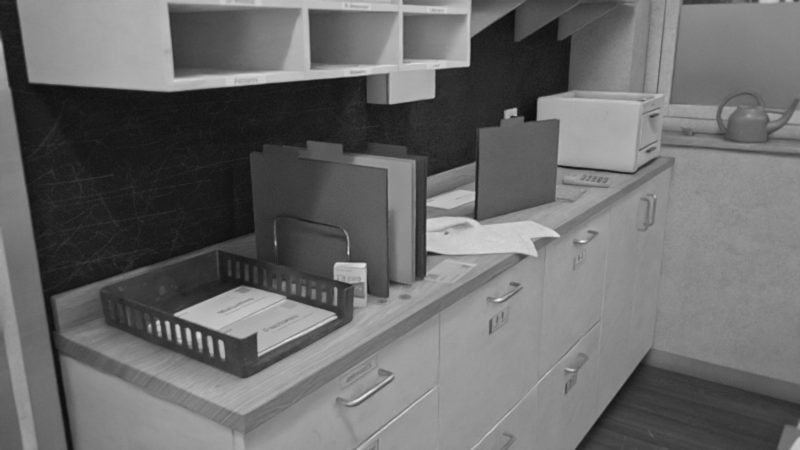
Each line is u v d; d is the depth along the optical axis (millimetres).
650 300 2685
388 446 1188
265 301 1202
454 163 2123
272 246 1359
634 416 2499
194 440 947
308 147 1353
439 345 1290
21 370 975
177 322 1005
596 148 2347
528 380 1705
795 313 2514
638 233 2377
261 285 1258
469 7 1406
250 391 919
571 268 1846
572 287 1877
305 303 1199
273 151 1298
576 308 1934
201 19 1137
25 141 1030
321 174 1243
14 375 968
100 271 1166
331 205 1246
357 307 1199
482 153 1698
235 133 1369
